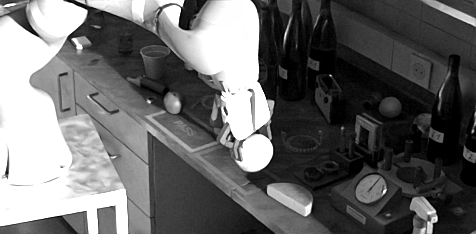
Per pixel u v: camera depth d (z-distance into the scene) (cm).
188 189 312.5
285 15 331.1
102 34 335.6
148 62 302.4
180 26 201.2
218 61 192.0
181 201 312.8
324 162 259.1
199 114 286.4
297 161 264.4
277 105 292.6
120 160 314.5
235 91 201.8
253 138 214.2
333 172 256.0
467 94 262.4
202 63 193.4
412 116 288.7
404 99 289.4
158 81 304.7
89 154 270.7
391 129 268.2
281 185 248.4
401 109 286.2
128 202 318.5
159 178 303.0
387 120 286.1
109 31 338.0
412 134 266.3
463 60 267.3
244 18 192.9
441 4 235.8
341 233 235.3
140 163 302.5
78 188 255.3
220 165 261.6
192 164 265.4
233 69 197.2
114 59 318.1
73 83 329.8
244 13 193.0
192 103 292.4
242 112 205.8
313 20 310.4
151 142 295.2
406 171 246.1
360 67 303.5
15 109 247.8
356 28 293.8
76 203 251.8
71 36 333.6
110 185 257.0
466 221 240.8
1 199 249.5
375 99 290.9
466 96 262.9
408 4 279.5
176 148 270.7
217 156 265.7
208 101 293.8
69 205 251.4
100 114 317.8
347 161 256.2
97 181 258.5
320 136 275.8
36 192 252.9
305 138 275.6
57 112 349.6
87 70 310.5
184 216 316.5
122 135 307.9
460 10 231.8
